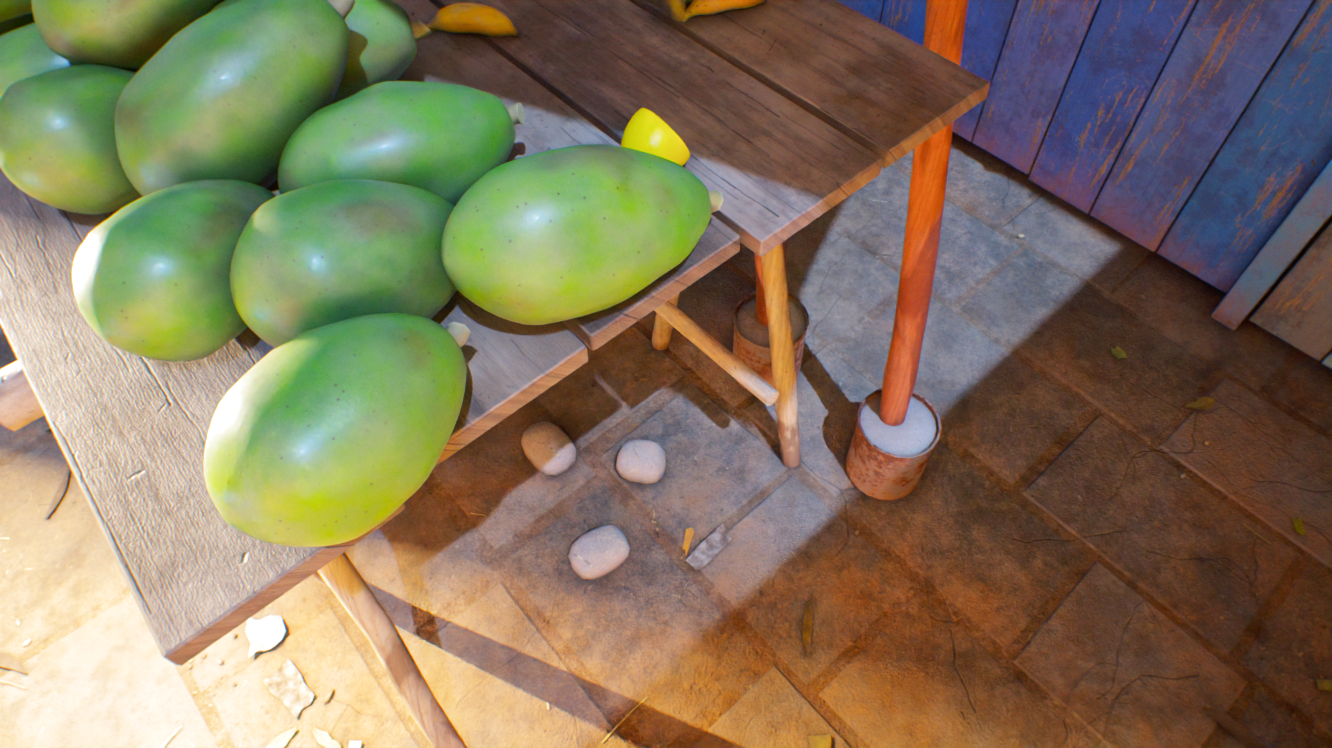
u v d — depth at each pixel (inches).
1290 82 60.80
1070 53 72.63
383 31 30.27
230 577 21.12
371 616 41.35
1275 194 65.90
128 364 25.31
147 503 22.41
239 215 23.92
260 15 25.48
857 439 59.95
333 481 18.50
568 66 34.78
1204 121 66.98
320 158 24.99
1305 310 67.05
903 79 34.04
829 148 31.41
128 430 23.85
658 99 33.34
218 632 20.69
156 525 22.01
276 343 22.69
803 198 29.72
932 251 46.96
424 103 26.02
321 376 18.95
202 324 22.90
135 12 26.98
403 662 44.03
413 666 44.81
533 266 22.46
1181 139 69.22
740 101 33.22
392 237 22.64
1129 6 66.58
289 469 18.08
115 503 22.42
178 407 24.33
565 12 37.36
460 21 35.14
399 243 22.76
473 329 26.12
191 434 23.76
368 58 30.23
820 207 29.86
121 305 21.84
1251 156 65.72
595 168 23.25
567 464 63.38
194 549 21.59
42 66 29.03
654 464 62.27
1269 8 59.23
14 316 26.52
